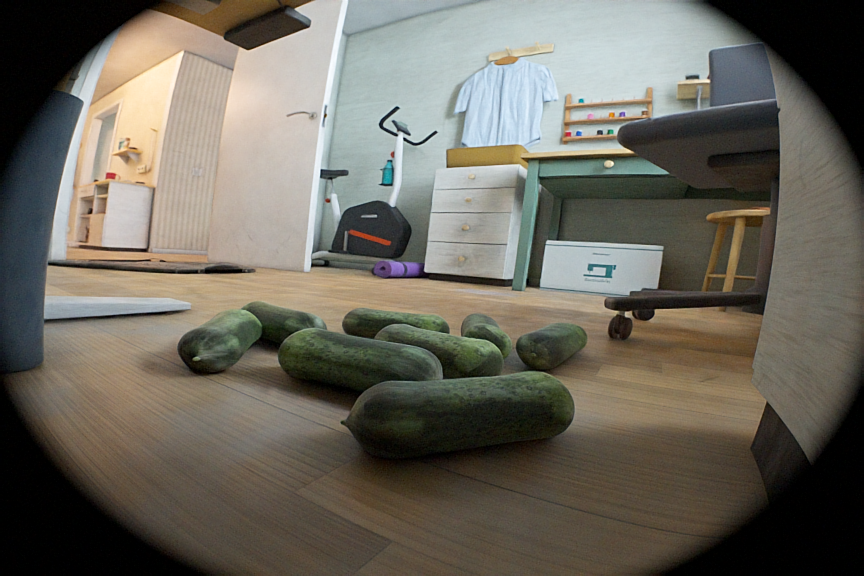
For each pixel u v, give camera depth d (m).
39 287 0.267
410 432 0.192
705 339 0.671
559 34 2.061
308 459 0.198
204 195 3.541
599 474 0.199
